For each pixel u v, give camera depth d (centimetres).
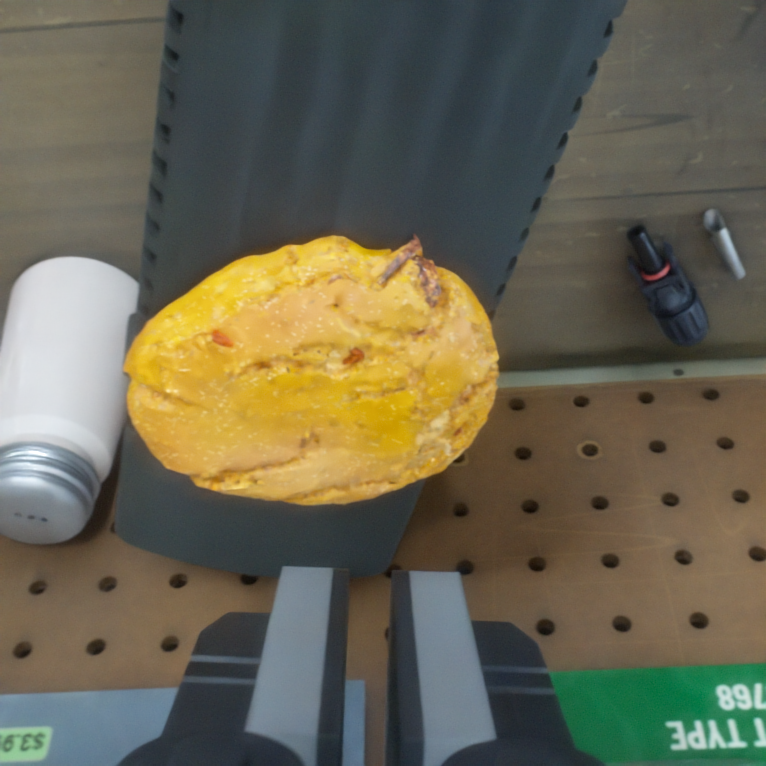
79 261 42.5
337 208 23.9
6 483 36.5
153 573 39.6
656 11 36.1
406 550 39.5
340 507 31.9
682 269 44.1
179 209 24.5
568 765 6.9
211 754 6.9
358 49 21.2
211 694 9.1
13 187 41.0
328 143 22.8
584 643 36.5
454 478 41.6
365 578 38.9
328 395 25.9
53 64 37.3
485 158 23.3
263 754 7.2
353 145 22.8
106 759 34.3
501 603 37.8
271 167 23.3
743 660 35.7
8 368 39.7
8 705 36.0
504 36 21.2
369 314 24.4
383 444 27.4
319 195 23.7
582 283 44.6
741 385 43.8
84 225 42.3
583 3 21.0
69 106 38.5
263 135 22.8
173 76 22.4
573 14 21.1
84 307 41.2
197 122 22.9
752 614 36.8
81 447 38.6
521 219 24.9
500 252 25.5
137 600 38.9
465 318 25.3
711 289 44.9
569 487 41.0
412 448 27.7
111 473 43.0
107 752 34.5
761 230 42.7
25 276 42.9
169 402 26.2
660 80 37.9
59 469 37.0
